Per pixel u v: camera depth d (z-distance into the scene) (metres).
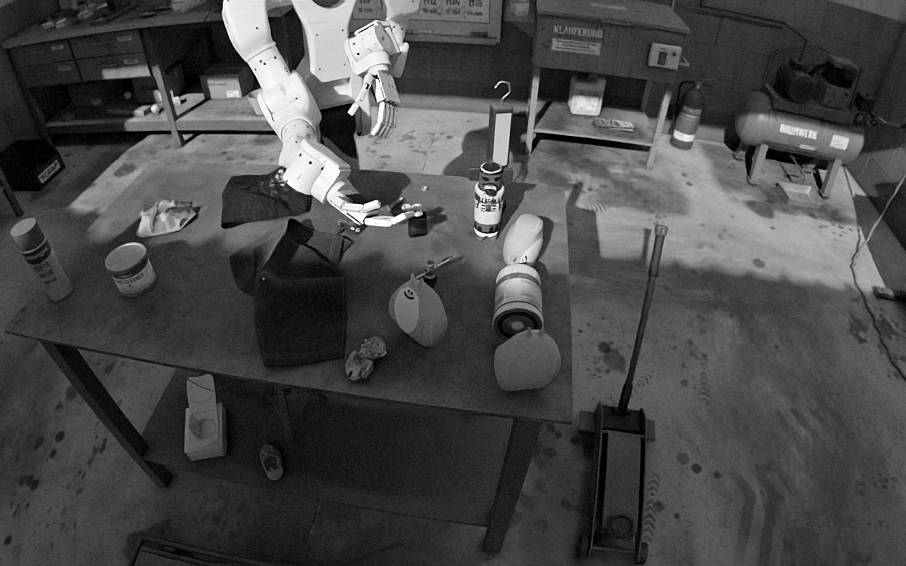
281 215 1.274
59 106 3.539
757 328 2.103
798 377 1.907
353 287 1.102
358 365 0.928
